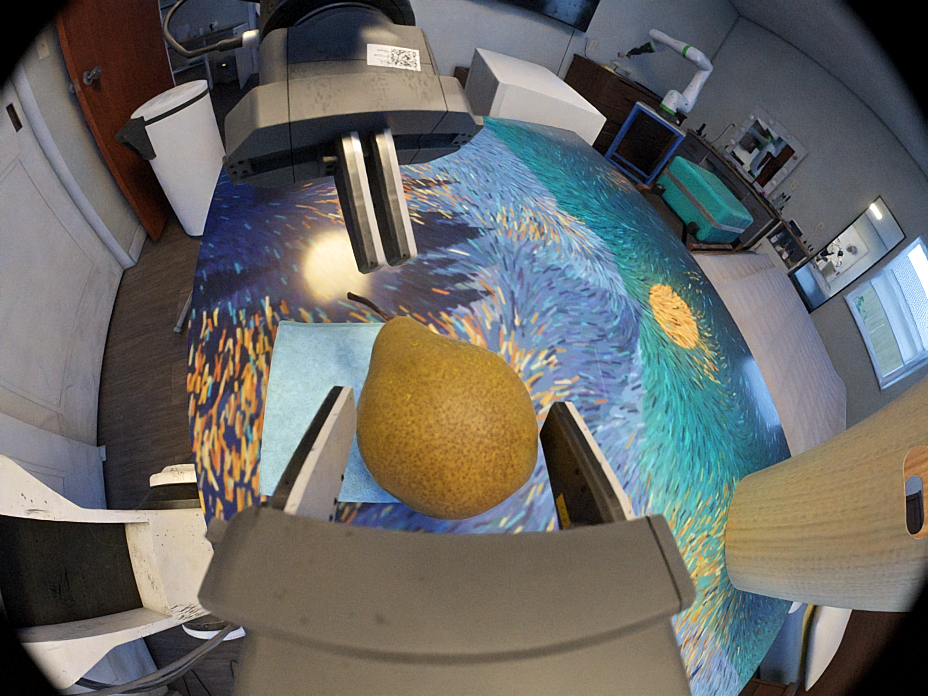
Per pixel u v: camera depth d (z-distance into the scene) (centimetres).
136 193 72.3
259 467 18.1
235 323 22.9
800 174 121.0
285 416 20.0
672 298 38.6
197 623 12.6
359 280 27.7
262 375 21.6
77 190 41.4
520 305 30.4
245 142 7.5
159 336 80.7
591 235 39.9
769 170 141.7
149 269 90.3
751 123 141.9
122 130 41.2
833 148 74.9
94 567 7.2
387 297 27.5
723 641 15.7
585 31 123.8
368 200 10.6
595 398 27.4
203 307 22.7
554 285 32.9
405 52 9.0
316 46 7.3
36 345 30.6
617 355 30.5
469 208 36.1
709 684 12.3
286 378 21.2
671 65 155.8
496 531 20.3
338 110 8.2
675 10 96.4
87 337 58.6
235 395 20.3
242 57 169.8
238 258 25.9
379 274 28.5
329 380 22.0
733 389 33.8
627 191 52.7
